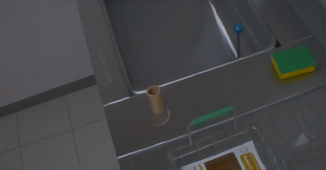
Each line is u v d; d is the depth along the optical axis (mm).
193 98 1001
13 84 2003
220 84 1015
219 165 866
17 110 2150
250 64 1040
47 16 1757
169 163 913
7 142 2044
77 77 2116
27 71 1968
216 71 1042
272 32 1098
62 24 1820
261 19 1132
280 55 1006
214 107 977
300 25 1098
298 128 916
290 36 1079
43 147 1996
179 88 1026
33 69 1971
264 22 1125
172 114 982
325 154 861
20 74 1967
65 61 2002
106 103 1030
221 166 863
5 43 1789
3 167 1952
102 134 1996
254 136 922
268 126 932
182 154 922
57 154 1960
